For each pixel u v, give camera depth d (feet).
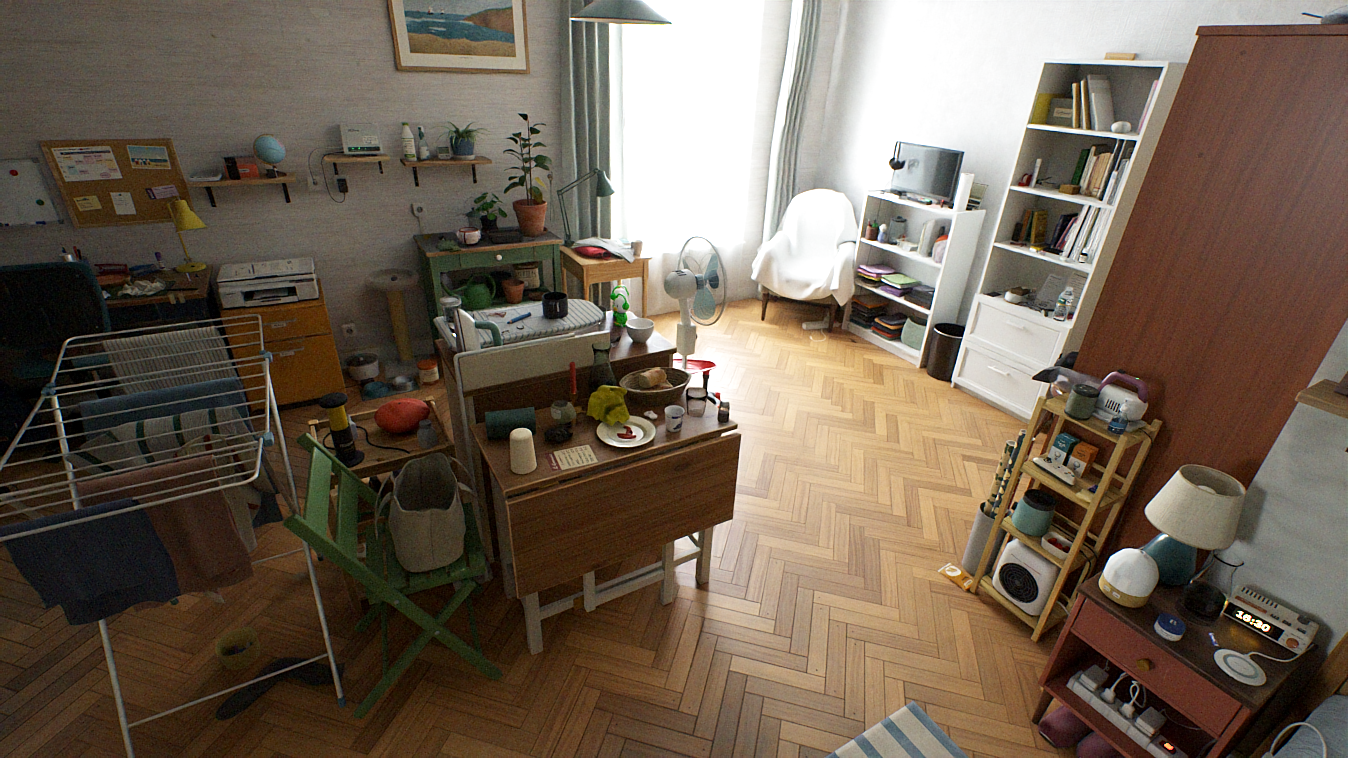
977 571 7.913
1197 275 5.916
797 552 8.576
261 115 10.440
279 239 11.317
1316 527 5.074
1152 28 9.902
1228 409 5.920
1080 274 11.494
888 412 12.144
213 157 10.355
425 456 6.339
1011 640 7.406
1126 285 6.456
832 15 15.156
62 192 9.574
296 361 10.879
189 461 4.697
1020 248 11.409
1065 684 6.204
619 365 7.448
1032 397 11.653
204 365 6.240
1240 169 5.490
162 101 9.753
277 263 10.991
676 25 13.201
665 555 7.245
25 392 10.219
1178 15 9.589
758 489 9.795
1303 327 5.345
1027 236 11.857
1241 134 5.437
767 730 6.283
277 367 10.766
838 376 13.447
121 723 5.546
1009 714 6.553
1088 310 10.821
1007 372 11.974
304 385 11.114
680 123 14.439
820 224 15.912
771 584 8.033
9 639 6.848
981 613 7.753
